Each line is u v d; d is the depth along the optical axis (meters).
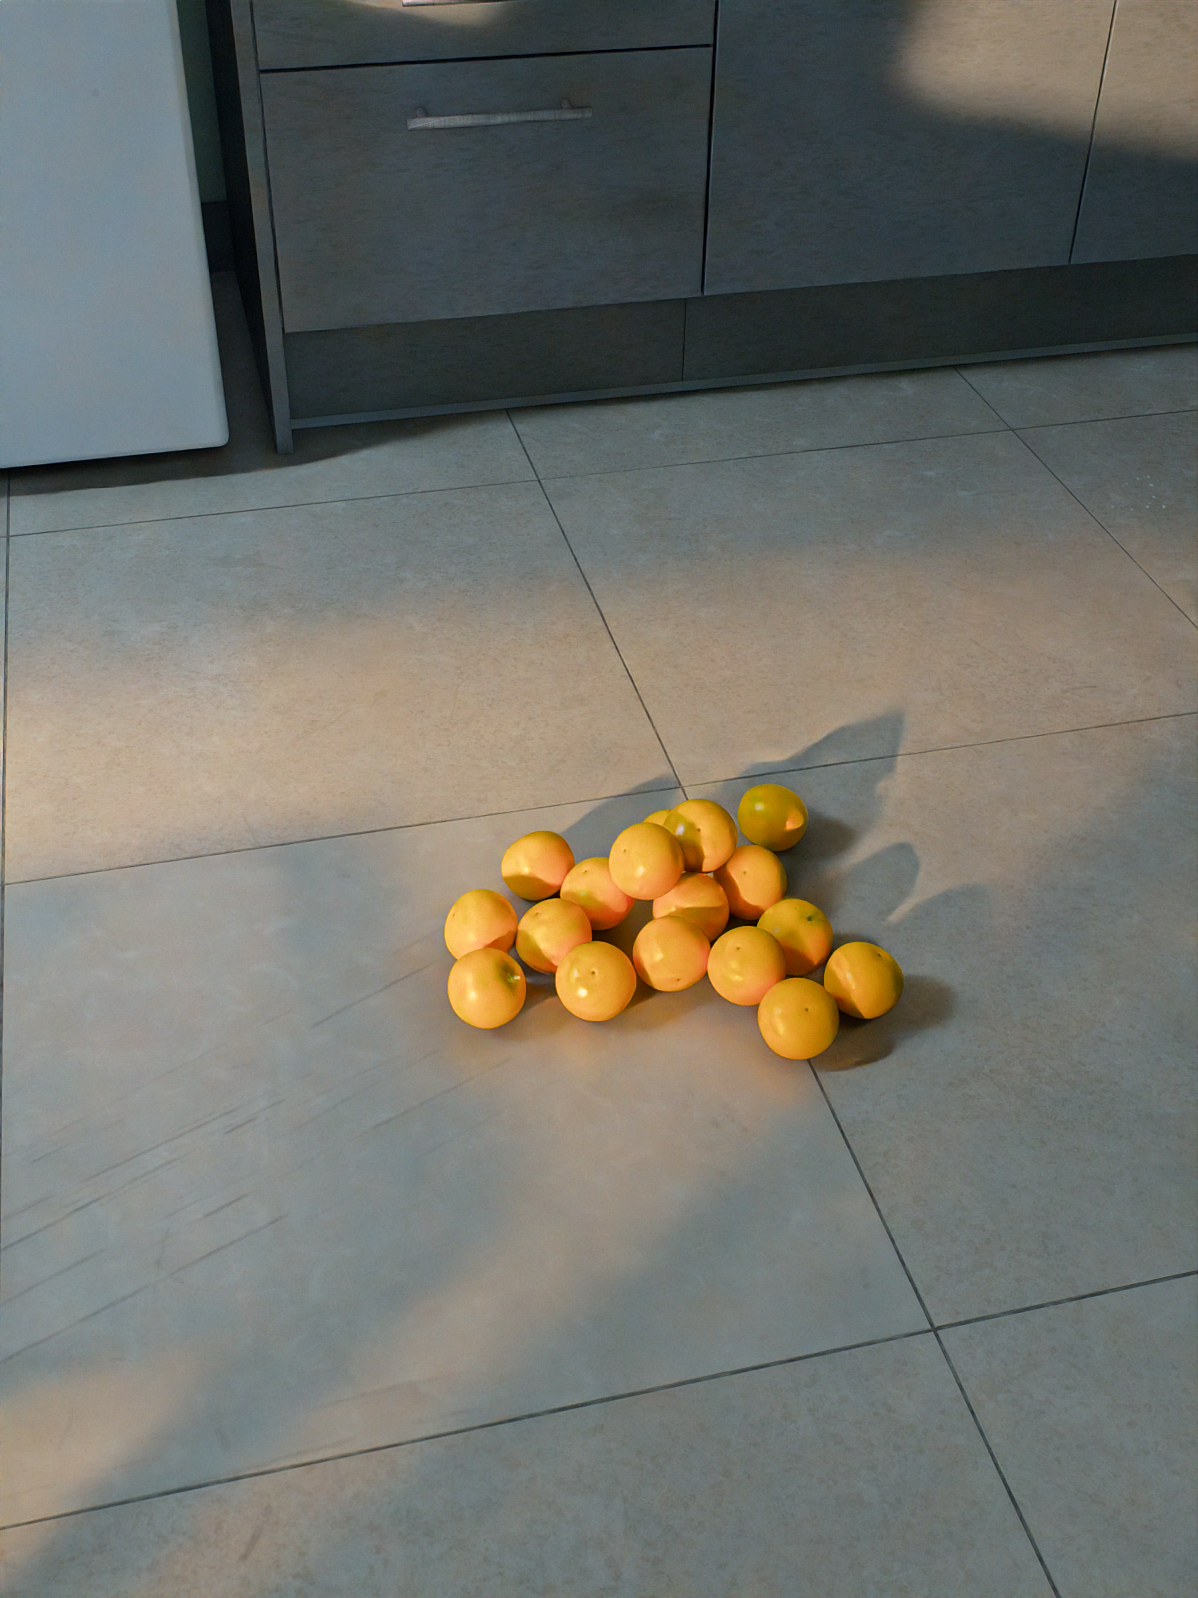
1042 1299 1.207
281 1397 1.139
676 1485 1.095
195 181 1.876
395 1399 1.139
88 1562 1.050
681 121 2.013
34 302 1.907
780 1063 1.374
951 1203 1.270
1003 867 1.560
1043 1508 1.087
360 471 2.109
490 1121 1.323
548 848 1.480
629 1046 1.385
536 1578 1.047
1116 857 1.573
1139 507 2.071
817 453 2.163
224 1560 1.053
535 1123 1.322
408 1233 1.242
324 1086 1.348
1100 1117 1.335
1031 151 2.140
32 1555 1.053
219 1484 1.091
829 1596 1.041
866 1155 1.303
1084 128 2.139
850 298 2.272
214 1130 1.312
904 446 2.181
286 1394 1.140
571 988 1.377
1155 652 1.831
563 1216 1.255
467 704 1.740
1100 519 2.047
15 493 2.054
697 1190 1.276
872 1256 1.233
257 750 1.676
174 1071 1.357
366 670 1.783
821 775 1.660
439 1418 1.129
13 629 1.831
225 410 2.043
